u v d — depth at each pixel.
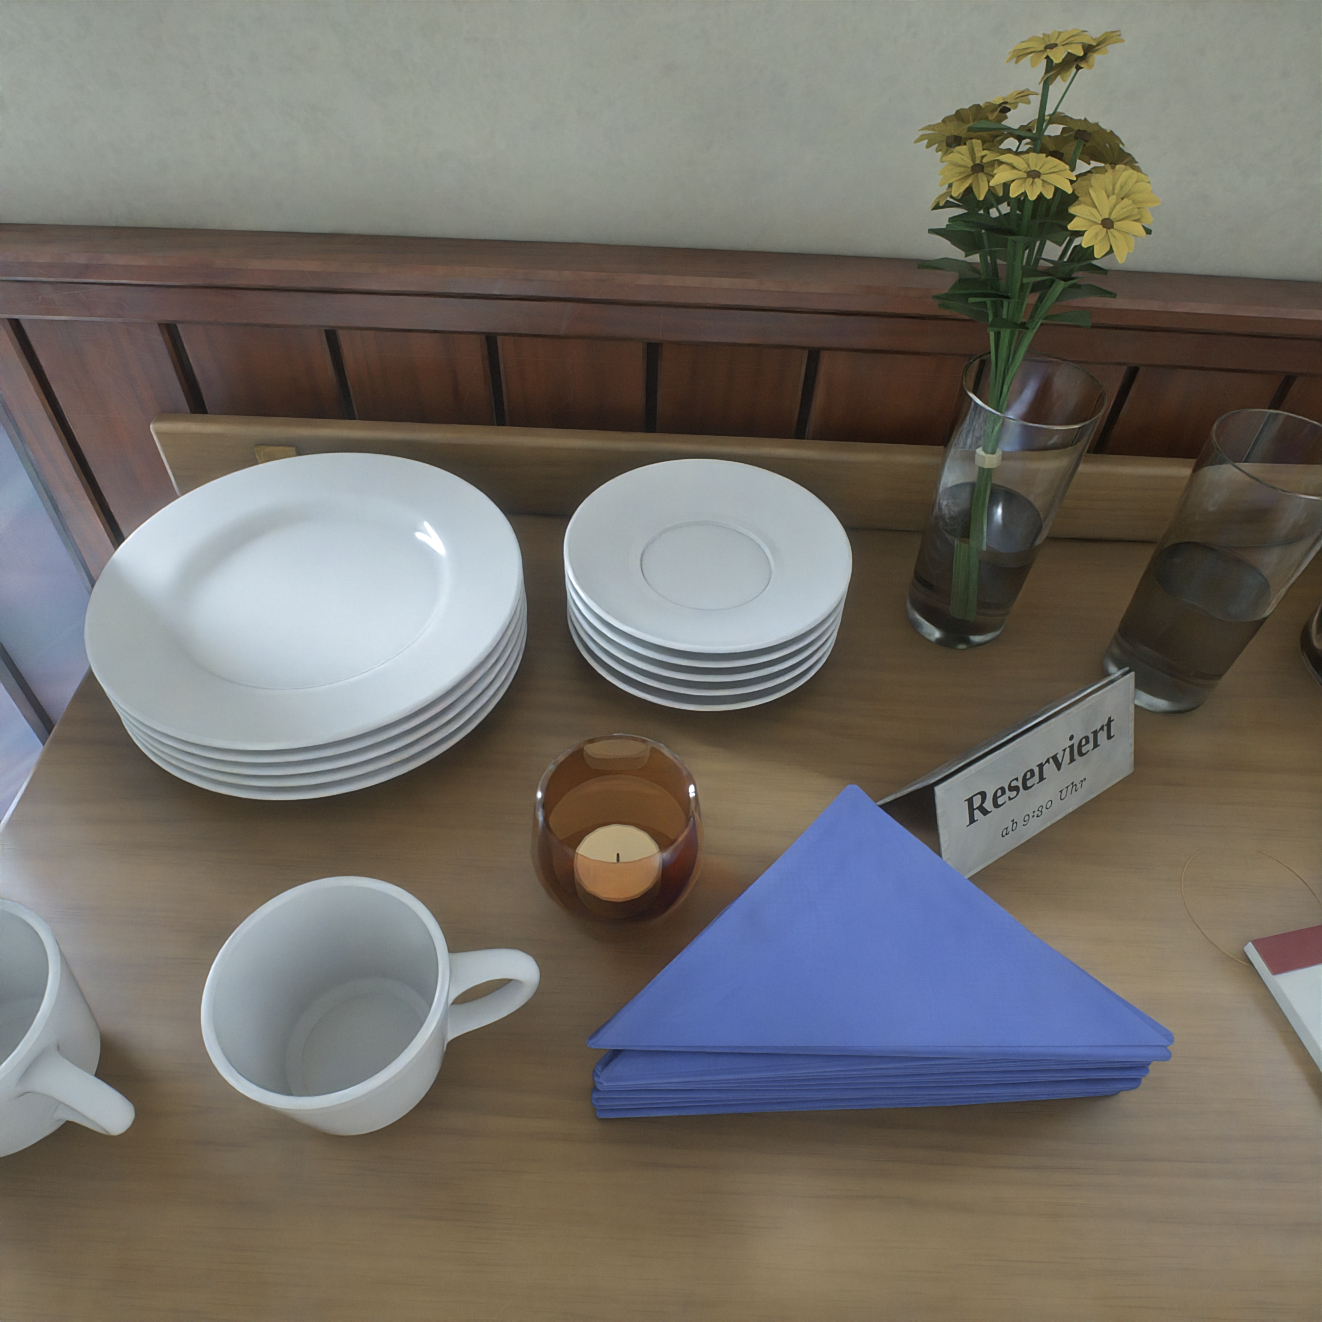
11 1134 0.317
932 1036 0.328
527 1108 0.359
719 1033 0.326
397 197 0.511
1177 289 0.512
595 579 0.470
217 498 0.504
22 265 0.502
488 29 0.452
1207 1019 0.389
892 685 0.505
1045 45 0.369
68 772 0.452
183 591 0.467
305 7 0.447
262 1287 0.318
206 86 0.473
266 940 0.337
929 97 0.468
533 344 0.554
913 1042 0.327
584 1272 0.324
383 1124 0.336
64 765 0.454
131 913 0.405
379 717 0.409
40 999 0.366
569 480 0.564
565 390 0.576
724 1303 0.319
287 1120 0.353
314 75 0.468
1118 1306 0.322
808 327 0.528
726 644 0.439
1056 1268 0.329
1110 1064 0.343
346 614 0.466
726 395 0.575
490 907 0.413
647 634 0.438
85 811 0.438
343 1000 0.374
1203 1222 0.339
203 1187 0.337
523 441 0.547
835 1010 0.332
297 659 0.446
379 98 0.475
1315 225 0.506
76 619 0.497
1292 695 0.509
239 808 0.442
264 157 0.498
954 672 0.512
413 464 0.526
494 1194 0.339
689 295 0.506
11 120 0.486
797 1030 0.328
